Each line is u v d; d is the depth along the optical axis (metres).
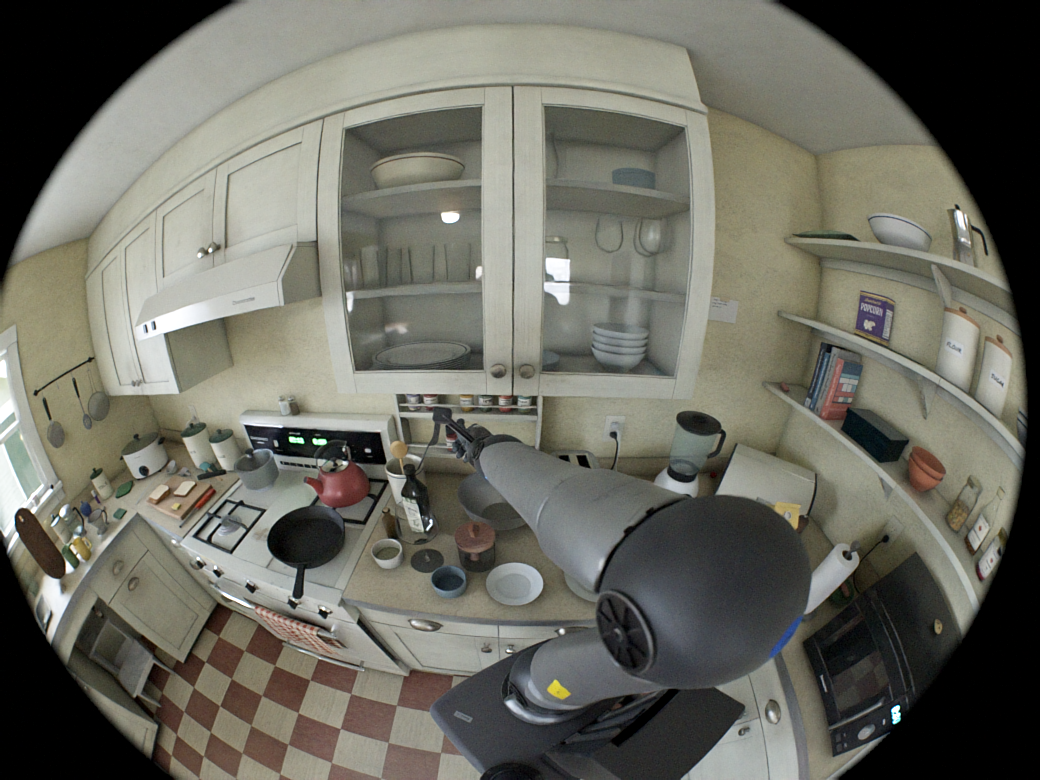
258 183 0.483
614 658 0.098
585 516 0.160
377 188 0.744
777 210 0.681
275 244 0.561
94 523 0.478
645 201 0.569
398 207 0.680
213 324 0.915
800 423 0.974
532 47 0.327
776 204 0.671
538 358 0.675
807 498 0.743
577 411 1.094
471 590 0.737
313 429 1.095
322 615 0.668
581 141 0.656
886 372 0.510
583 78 0.365
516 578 0.771
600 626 0.112
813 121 0.299
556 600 0.705
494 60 0.355
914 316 0.346
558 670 0.175
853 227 0.498
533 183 0.504
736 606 0.069
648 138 0.560
